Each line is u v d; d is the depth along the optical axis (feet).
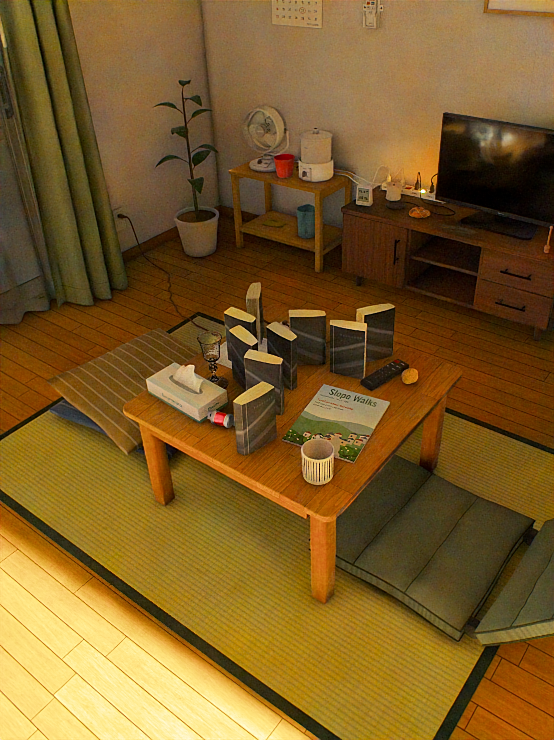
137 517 7.026
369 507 6.581
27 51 8.604
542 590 5.159
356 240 10.354
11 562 6.611
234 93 12.051
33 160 9.604
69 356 9.646
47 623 6.020
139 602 6.156
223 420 6.070
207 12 11.551
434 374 6.672
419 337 9.655
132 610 6.102
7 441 8.128
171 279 11.488
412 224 9.587
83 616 6.068
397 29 9.624
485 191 9.270
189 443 5.980
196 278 11.477
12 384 9.133
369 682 5.425
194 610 6.064
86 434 8.175
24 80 8.927
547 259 8.564
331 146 11.315
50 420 8.430
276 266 11.718
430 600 5.726
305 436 5.955
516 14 8.495
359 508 6.585
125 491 7.347
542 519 6.754
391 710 5.224
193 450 5.949
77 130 9.398
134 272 11.774
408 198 10.415
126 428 7.582
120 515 7.059
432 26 9.291
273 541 6.686
